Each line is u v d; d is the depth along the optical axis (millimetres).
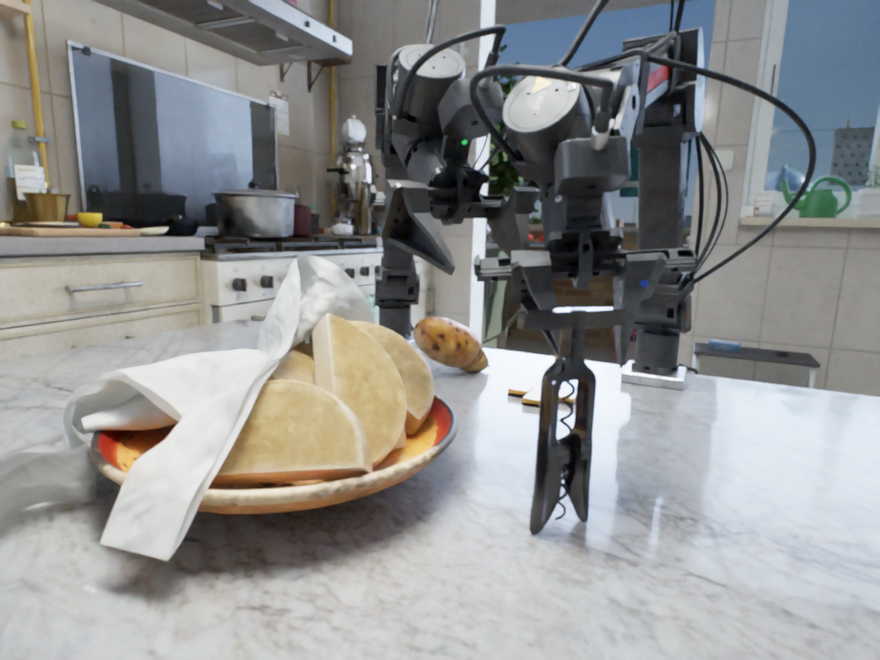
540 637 300
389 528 404
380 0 2756
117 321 1299
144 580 338
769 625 314
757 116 2269
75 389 714
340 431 375
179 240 1415
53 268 1158
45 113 1643
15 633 292
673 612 322
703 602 332
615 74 463
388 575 349
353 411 422
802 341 2245
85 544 374
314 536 391
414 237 494
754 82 2171
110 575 342
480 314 2977
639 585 346
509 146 445
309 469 364
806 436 617
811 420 672
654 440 592
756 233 2250
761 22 2131
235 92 2176
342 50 2151
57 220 1481
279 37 1979
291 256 1751
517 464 521
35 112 1587
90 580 337
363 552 373
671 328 796
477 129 487
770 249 2239
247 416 388
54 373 785
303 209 2241
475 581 346
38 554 361
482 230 2874
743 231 2268
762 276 2266
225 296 1523
